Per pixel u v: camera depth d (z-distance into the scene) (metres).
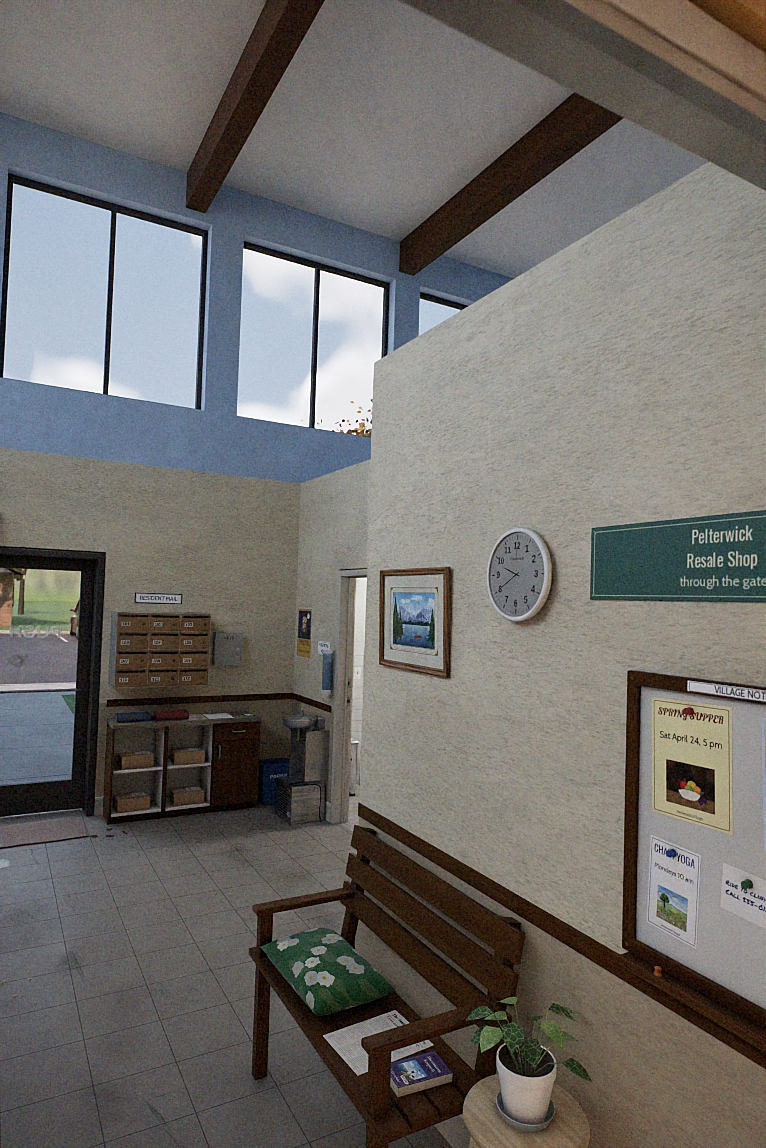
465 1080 2.021
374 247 7.117
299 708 6.460
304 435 6.711
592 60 0.693
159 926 3.858
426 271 7.422
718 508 1.603
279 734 6.544
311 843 5.250
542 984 2.031
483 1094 1.829
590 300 1.986
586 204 6.489
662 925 1.672
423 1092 1.978
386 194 6.432
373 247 7.111
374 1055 1.854
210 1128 2.404
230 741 5.951
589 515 1.952
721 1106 1.532
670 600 1.701
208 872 4.635
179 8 4.468
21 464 5.526
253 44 4.587
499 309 2.353
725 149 0.820
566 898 1.964
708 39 0.691
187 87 5.160
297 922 3.958
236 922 3.934
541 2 0.606
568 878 1.960
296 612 6.629
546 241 7.168
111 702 5.821
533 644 2.130
